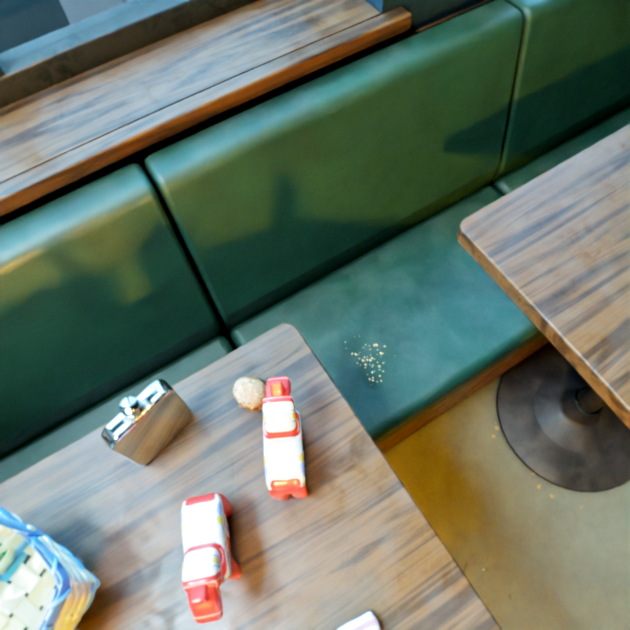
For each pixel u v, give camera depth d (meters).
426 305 1.041
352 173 0.906
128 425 0.541
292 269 0.993
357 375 0.978
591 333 0.684
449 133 0.970
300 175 0.846
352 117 0.822
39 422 0.908
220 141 0.753
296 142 0.797
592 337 0.681
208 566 0.469
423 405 0.955
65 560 0.520
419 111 0.891
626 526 1.247
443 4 0.879
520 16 0.874
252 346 0.697
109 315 0.829
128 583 0.567
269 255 0.933
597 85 1.123
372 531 0.583
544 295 0.714
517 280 0.727
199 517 0.517
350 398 0.958
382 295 1.056
